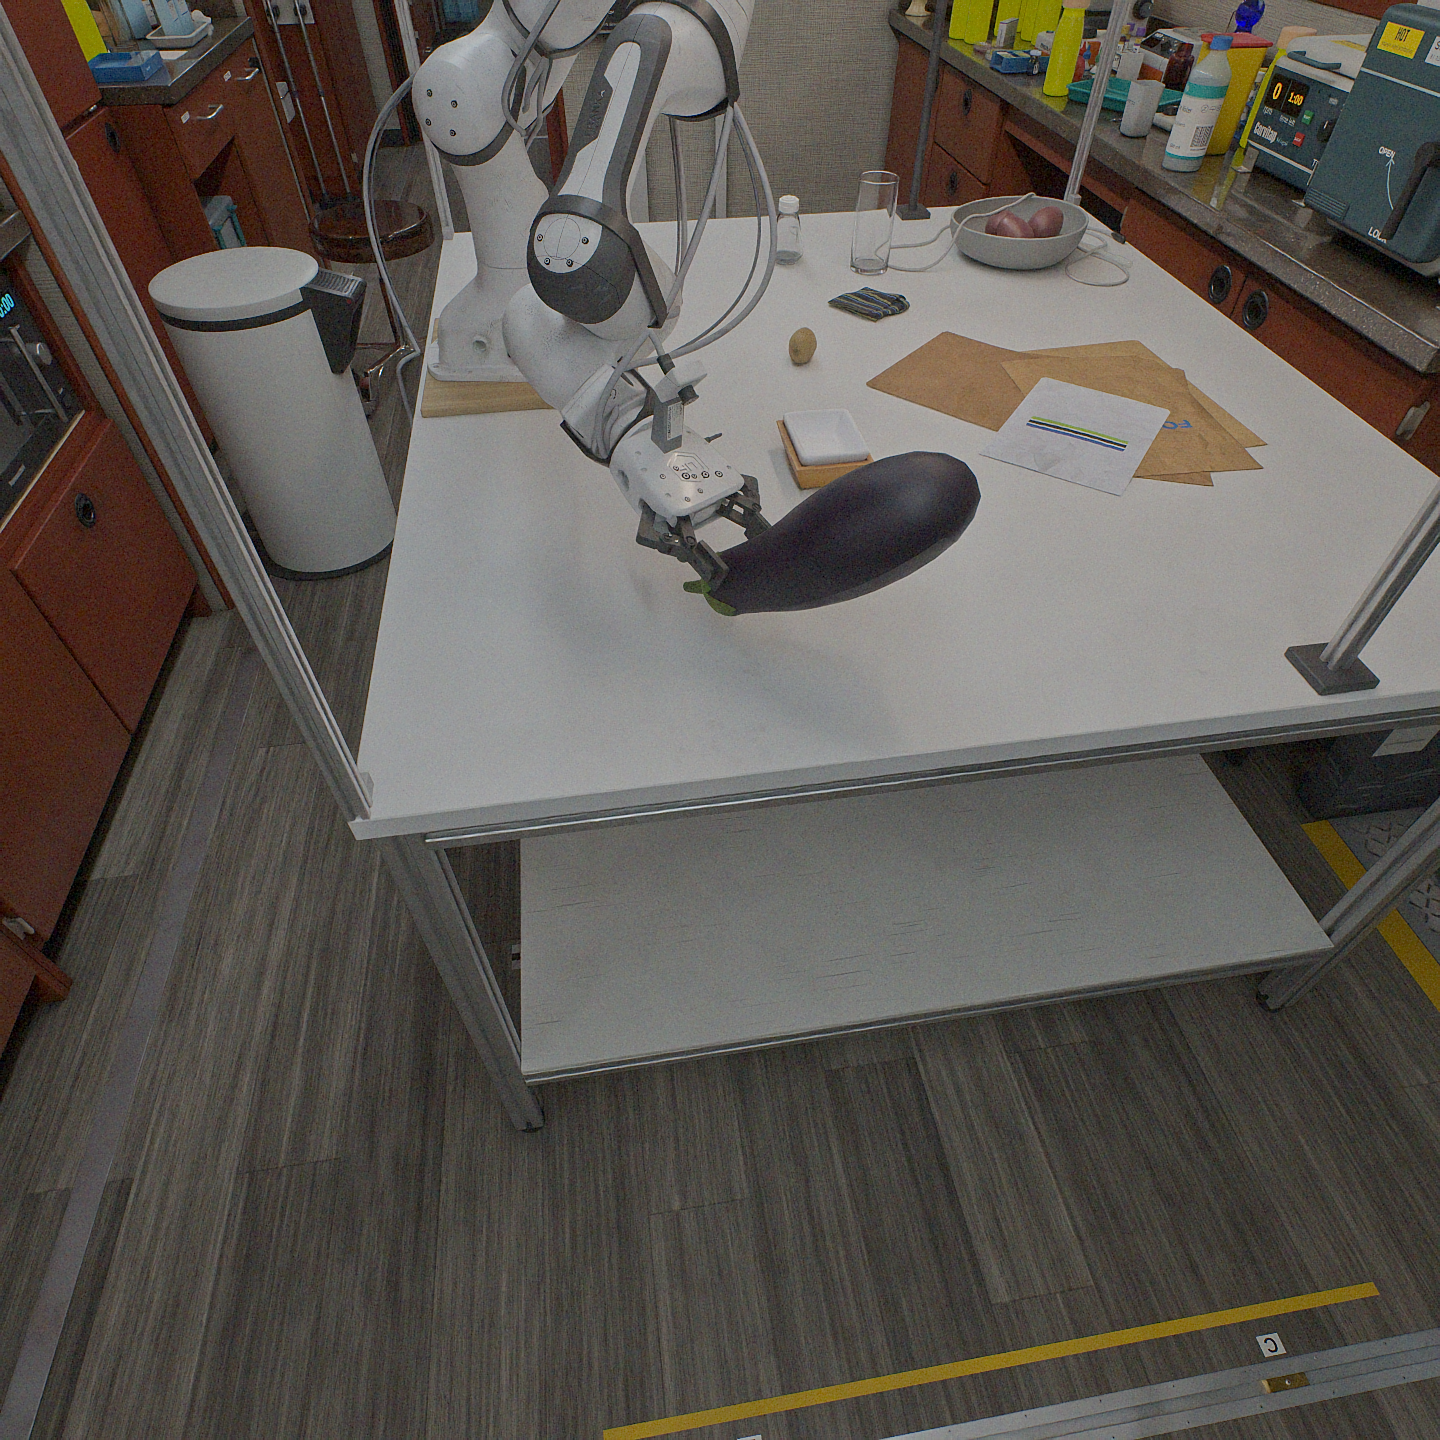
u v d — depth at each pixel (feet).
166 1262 4.037
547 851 4.675
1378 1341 3.832
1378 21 6.177
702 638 2.972
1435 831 3.687
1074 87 6.799
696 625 3.018
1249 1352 3.806
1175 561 3.266
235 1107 4.510
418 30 19.005
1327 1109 4.503
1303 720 2.809
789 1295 3.949
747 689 2.804
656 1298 3.941
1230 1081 4.600
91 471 5.597
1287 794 5.907
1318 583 3.176
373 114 15.559
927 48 8.845
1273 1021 4.823
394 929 5.210
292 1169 4.308
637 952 4.271
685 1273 4.007
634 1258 4.048
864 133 10.575
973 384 4.220
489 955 5.095
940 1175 4.290
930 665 2.881
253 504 7.081
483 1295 3.949
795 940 4.316
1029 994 4.138
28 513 5.045
